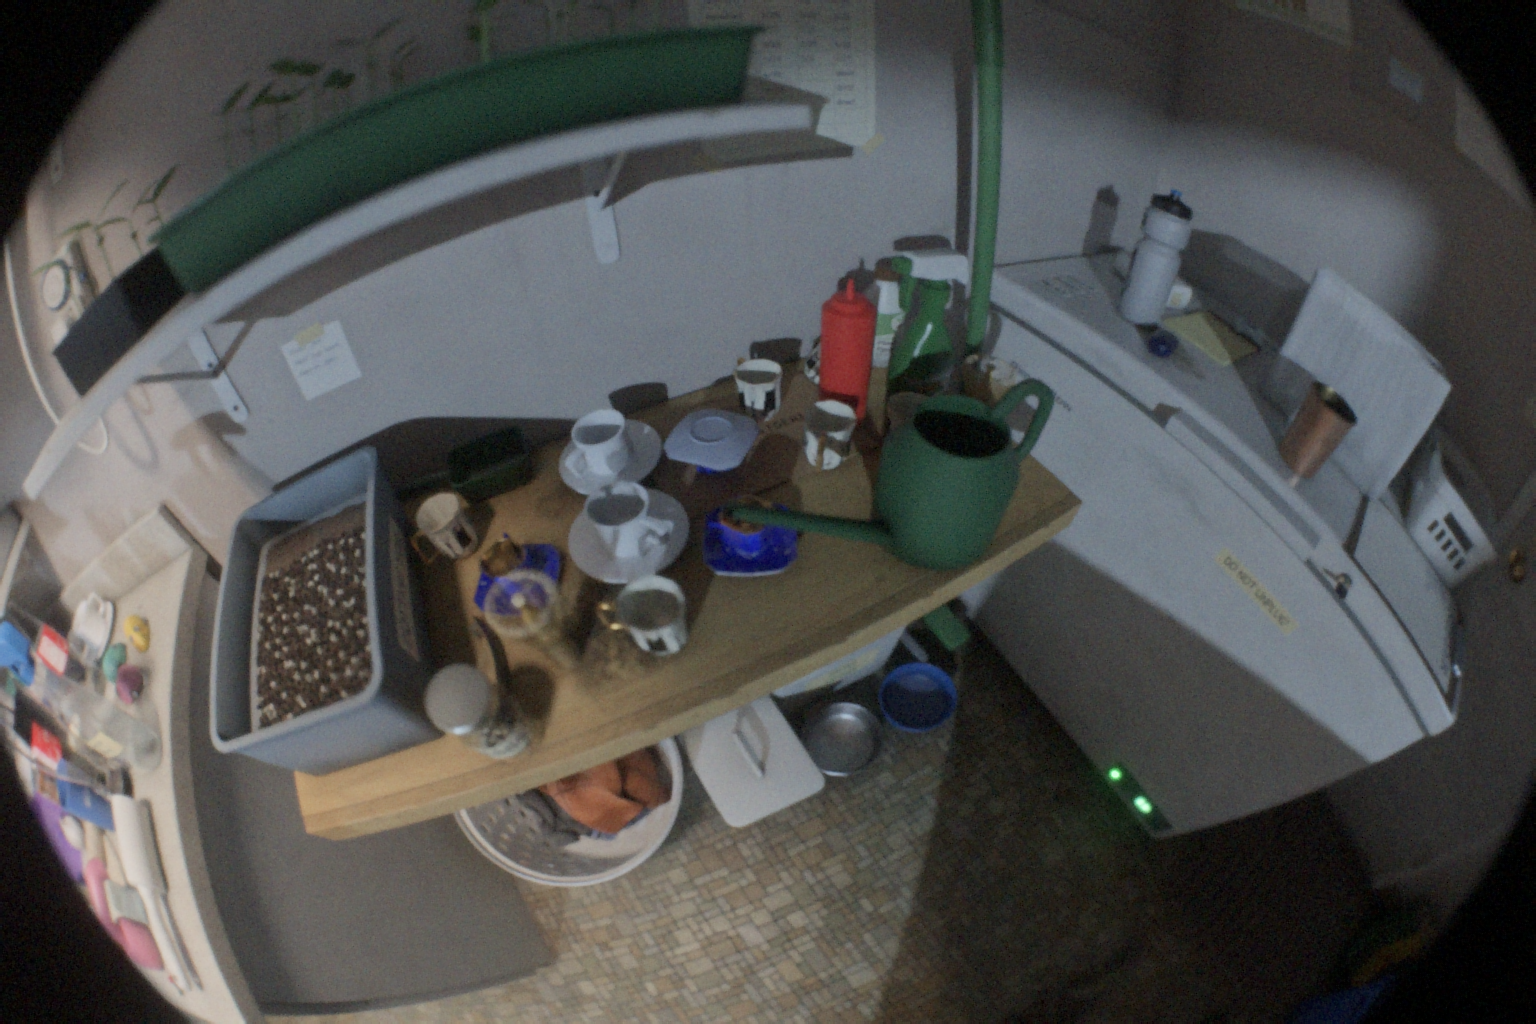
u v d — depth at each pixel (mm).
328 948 233
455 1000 540
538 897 788
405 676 334
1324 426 385
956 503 420
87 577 237
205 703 305
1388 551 346
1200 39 466
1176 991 475
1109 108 611
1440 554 302
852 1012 621
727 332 656
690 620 467
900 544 486
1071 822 883
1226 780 588
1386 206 334
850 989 664
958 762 1019
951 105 527
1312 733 419
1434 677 216
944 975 668
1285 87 380
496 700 327
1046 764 991
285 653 333
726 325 647
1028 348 759
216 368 313
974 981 646
